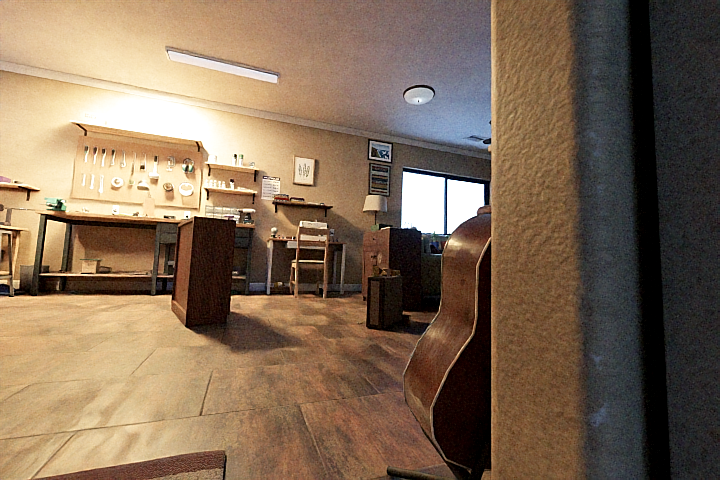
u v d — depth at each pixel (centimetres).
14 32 315.4
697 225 21.0
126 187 400.6
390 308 231.4
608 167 24.2
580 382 23.8
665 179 22.8
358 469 71.1
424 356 57.0
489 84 374.8
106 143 396.4
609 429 22.6
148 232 407.6
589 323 23.6
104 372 122.7
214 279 216.4
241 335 188.6
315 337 190.5
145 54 342.5
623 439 22.6
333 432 86.1
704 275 20.5
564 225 25.7
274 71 364.8
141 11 281.8
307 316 259.7
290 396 107.6
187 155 427.5
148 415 91.4
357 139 519.4
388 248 314.9
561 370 25.2
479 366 52.9
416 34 297.4
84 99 393.6
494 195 33.4
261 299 354.7
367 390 115.0
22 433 80.2
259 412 95.6
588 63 25.2
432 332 58.8
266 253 456.8
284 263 464.7
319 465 72.0
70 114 387.5
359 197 513.5
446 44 309.4
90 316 227.3
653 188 25.9
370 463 73.4
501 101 33.2
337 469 70.9
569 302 24.9
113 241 393.9
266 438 82.0
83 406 95.3
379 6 266.5
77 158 385.0
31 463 69.1
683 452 20.9
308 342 178.4
